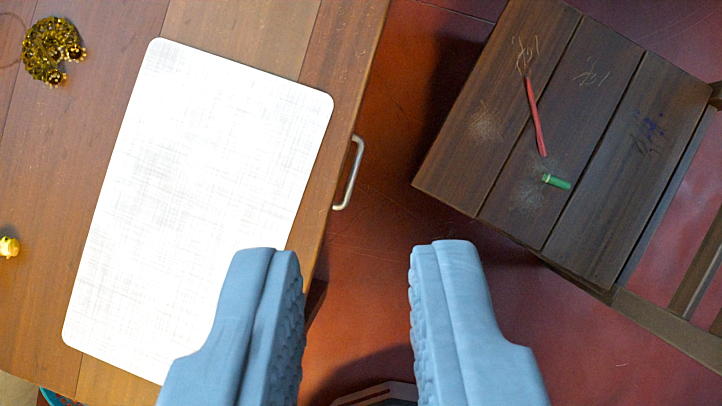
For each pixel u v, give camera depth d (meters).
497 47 0.879
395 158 1.345
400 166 1.346
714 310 1.327
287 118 0.588
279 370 0.073
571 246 0.891
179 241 0.602
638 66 0.874
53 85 0.602
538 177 0.888
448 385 0.064
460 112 0.888
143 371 0.613
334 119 0.589
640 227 0.884
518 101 0.882
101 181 0.606
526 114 0.883
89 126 0.603
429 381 0.069
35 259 0.615
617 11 1.298
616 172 0.881
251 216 0.596
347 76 0.586
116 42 0.596
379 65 1.334
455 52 1.324
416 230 1.352
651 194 0.880
